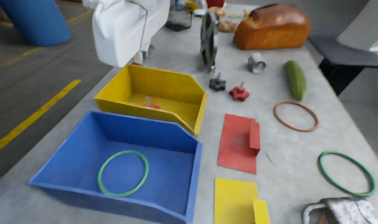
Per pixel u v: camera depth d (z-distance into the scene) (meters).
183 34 0.659
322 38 0.669
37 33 2.056
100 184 0.246
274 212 0.237
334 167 0.289
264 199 0.248
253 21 0.540
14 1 1.820
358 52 0.590
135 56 0.338
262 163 0.288
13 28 2.518
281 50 0.595
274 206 0.242
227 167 0.279
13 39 2.281
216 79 0.416
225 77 0.464
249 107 0.384
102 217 0.225
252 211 0.235
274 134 0.333
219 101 0.394
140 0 0.270
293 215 0.236
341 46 0.621
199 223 0.224
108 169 0.267
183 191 0.248
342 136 0.336
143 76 0.355
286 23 0.539
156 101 0.380
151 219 0.214
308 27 0.565
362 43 0.594
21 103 1.470
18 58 1.965
